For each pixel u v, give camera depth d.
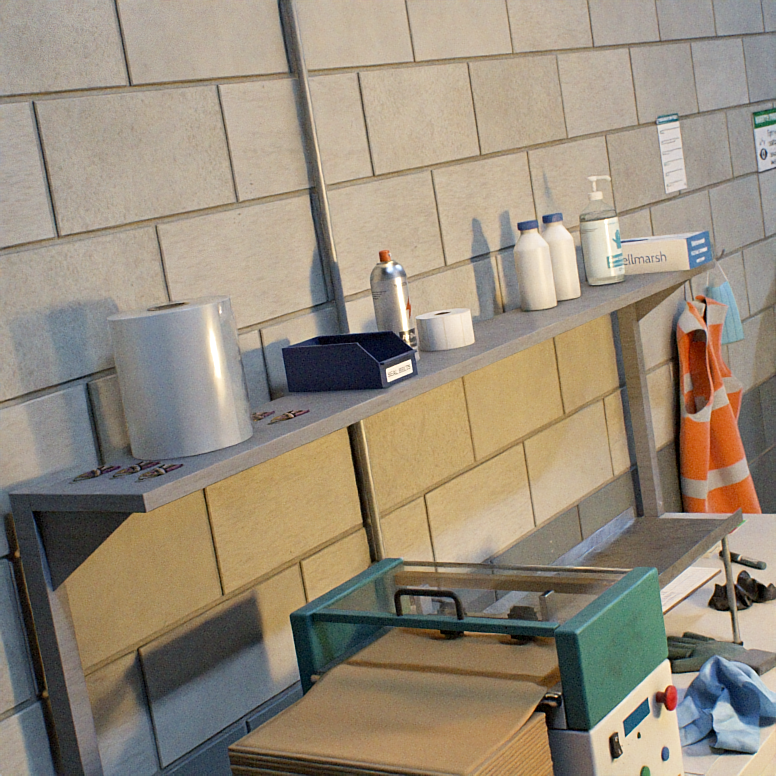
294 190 2.556
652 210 3.790
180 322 1.995
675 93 3.945
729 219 4.231
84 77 2.153
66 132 2.119
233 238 2.415
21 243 2.041
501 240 3.140
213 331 2.022
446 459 2.923
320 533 2.574
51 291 2.083
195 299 2.122
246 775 1.931
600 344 3.509
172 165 2.300
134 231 2.226
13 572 2.004
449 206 2.973
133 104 2.234
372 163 2.759
